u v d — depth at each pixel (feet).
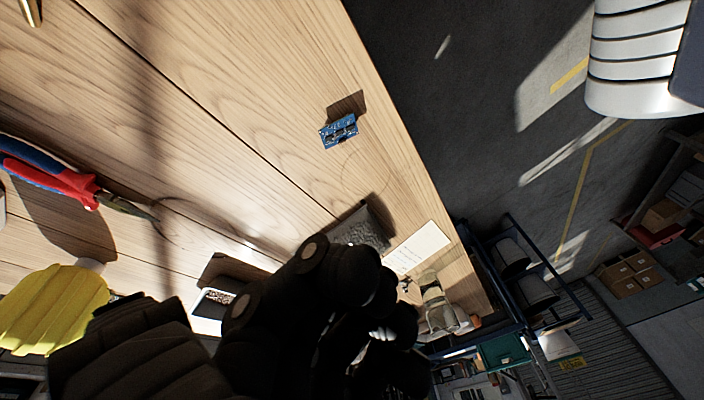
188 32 0.438
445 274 1.612
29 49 0.394
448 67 3.195
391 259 1.296
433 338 2.962
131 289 1.112
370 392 0.223
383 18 2.663
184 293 1.224
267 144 0.655
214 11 0.423
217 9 0.422
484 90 3.530
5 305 0.620
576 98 3.868
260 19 0.447
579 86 3.696
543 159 4.931
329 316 0.207
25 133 0.500
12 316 0.610
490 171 4.951
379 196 0.897
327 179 0.790
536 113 3.992
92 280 0.831
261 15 0.442
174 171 0.664
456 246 1.320
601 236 9.032
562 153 4.882
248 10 0.433
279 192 0.798
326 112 0.615
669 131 4.648
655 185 5.568
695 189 5.067
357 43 0.507
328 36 0.488
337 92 0.580
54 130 0.512
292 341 0.199
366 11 2.588
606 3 0.339
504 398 14.249
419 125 3.829
